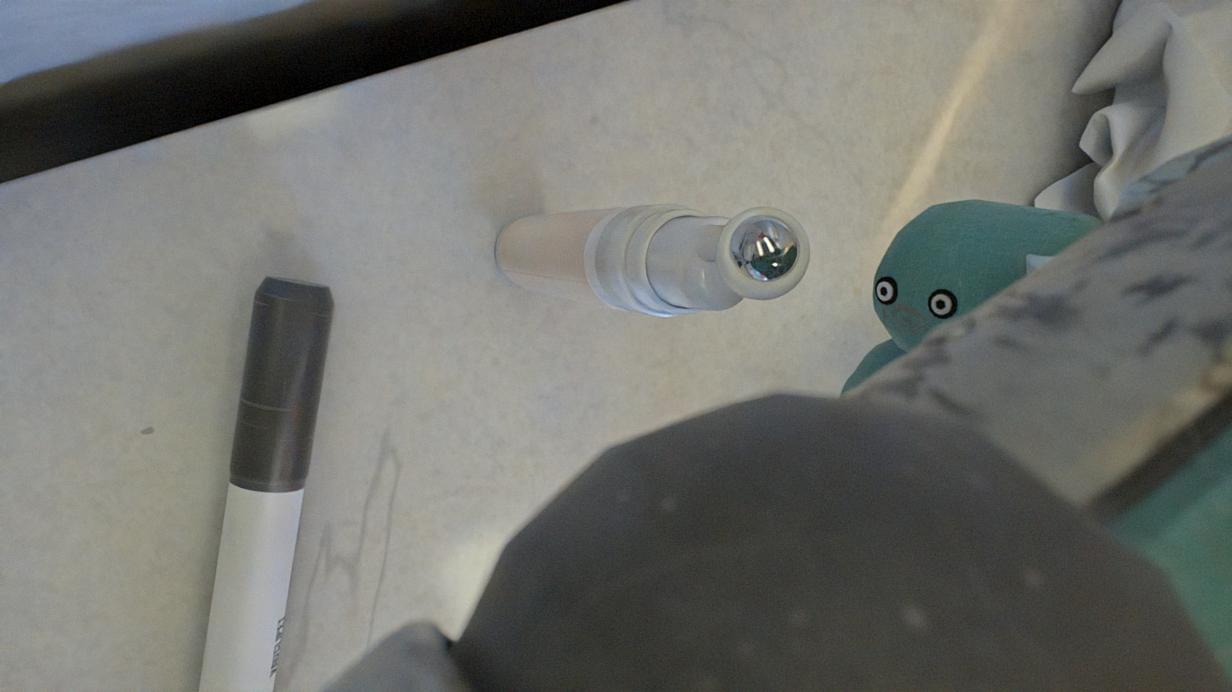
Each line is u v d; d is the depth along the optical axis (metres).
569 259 0.158
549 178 0.222
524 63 0.215
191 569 0.204
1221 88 0.252
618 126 0.227
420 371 0.217
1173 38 0.251
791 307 0.255
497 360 0.224
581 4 0.336
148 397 0.195
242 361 0.201
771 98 0.242
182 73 0.227
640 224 0.134
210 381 0.199
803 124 0.247
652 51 0.227
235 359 0.201
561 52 0.218
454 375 0.220
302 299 0.187
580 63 0.221
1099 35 0.284
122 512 0.196
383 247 0.209
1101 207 0.269
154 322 0.193
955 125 0.267
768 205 0.247
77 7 0.152
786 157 0.247
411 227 0.211
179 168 0.191
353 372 0.211
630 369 0.238
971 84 0.267
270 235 0.200
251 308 0.200
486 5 0.274
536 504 0.234
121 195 0.187
